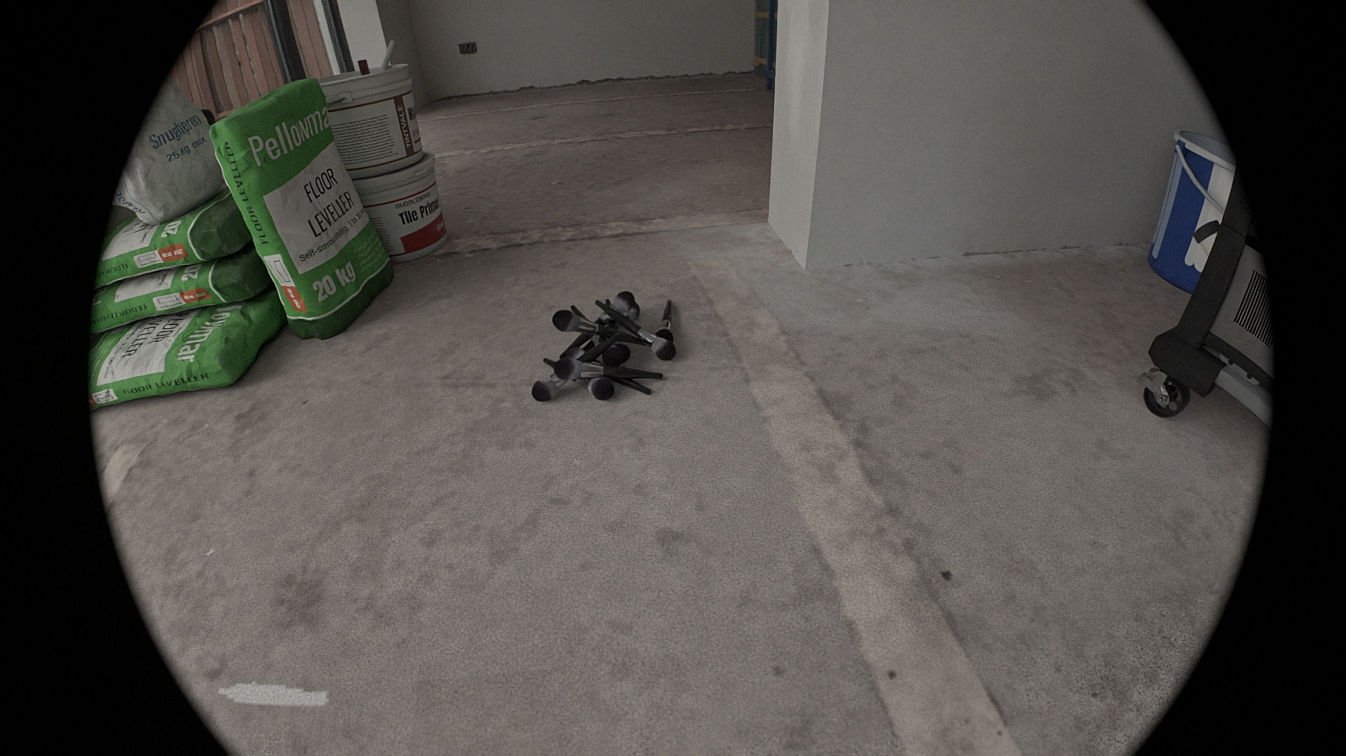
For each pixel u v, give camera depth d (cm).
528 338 106.7
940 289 116.2
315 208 102.7
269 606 59.1
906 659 52.7
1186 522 62.2
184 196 93.8
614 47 399.7
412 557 65.4
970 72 102.1
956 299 112.4
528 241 148.4
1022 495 68.9
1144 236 133.8
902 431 80.4
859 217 119.5
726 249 137.9
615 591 61.0
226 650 53.7
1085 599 55.8
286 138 92.3
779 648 54.7
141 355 91.9
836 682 51.4
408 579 62.8
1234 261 62.1
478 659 54.6
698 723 48.9
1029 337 99.6
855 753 45.7
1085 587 57.0
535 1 371.2
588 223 157.6
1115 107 109.6
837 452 77.5
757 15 390.9
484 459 79.4
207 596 59.6
